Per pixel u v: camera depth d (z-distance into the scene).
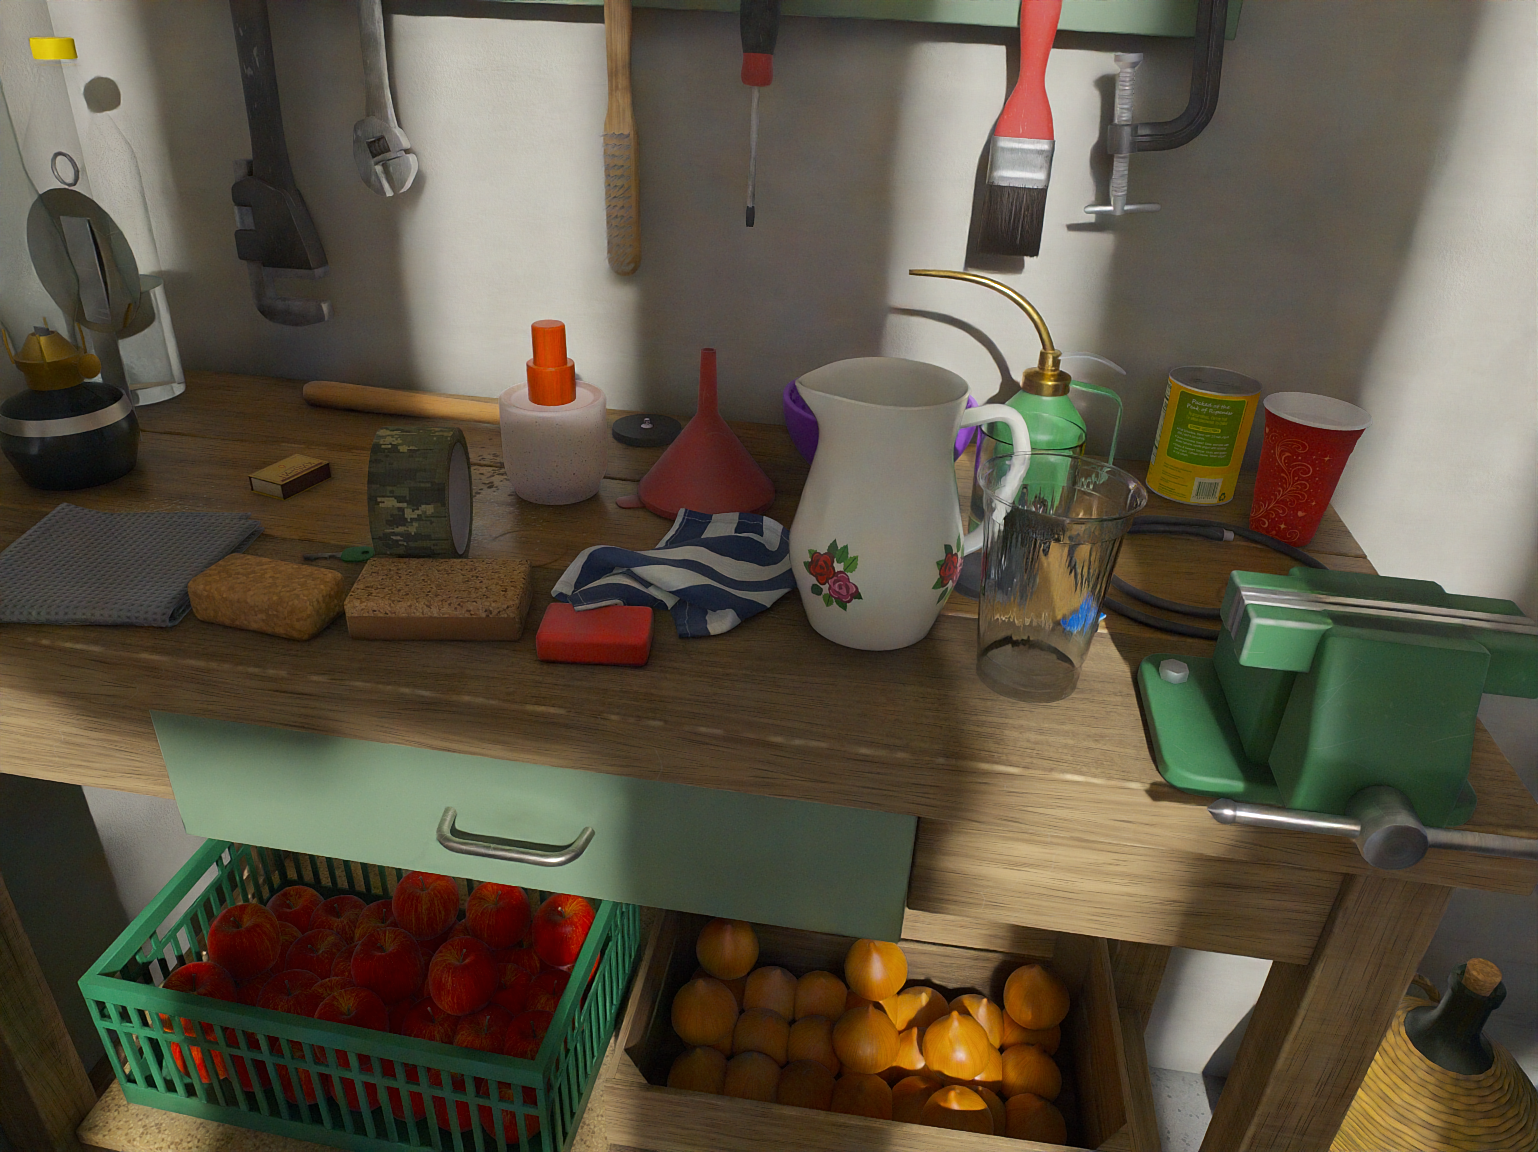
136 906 1.266
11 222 0.985
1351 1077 0.726
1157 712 0.639
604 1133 1.088
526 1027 1.121
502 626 0.695
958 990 1.232
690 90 0.946
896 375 0.705
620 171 0.939
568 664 0.683
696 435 0.871
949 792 0.625
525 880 0.742
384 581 0.706
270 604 0.679
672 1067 1.100
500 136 0.990
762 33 0.853
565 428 0.844
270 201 0.981
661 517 0.873
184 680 0.676
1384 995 0.687
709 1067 1.084
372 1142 1.043
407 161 0.960
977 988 1.227
